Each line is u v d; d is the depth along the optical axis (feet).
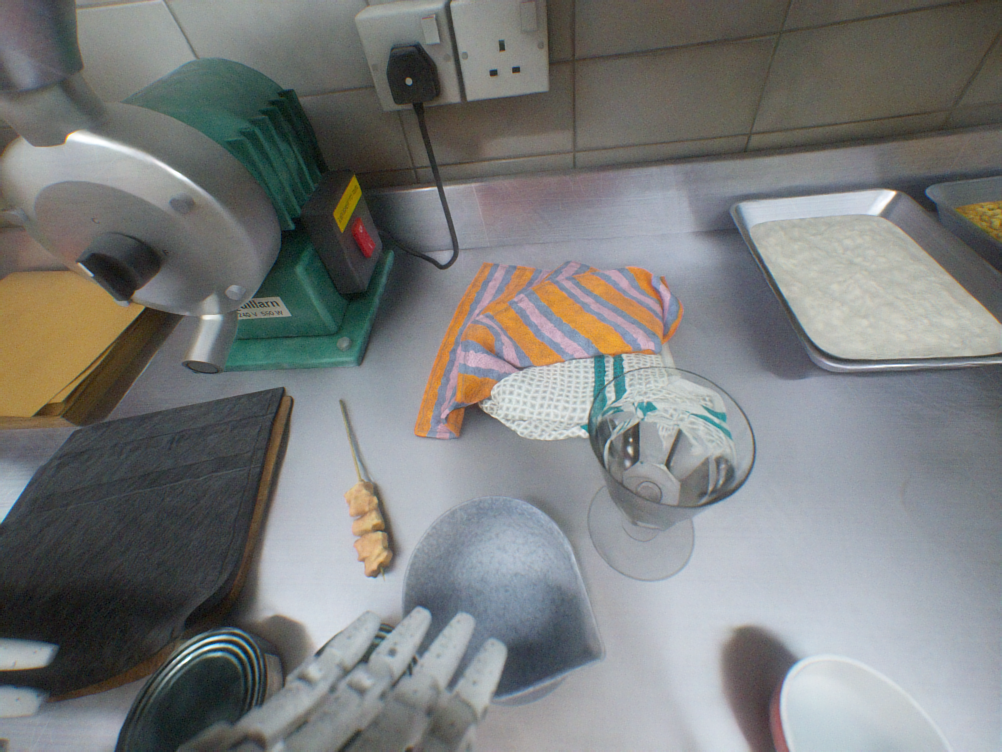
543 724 0.909
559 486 1.242
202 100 1.231
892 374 1.346
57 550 1.254
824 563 1.037
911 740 0.770
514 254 1.989
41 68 0.882
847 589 1.000
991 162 1.664
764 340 1.492
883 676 0.773
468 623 0.669
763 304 1.601
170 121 1.081
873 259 1.519
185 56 1.569
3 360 1.816
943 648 0.920
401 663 0.618
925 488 1.122
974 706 0.861
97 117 0.992
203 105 1.220
